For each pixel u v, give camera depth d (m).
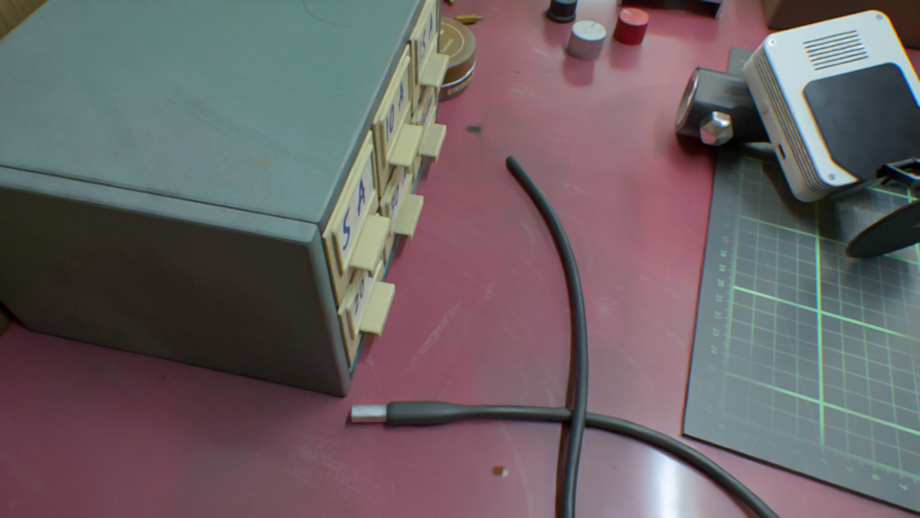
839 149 0.296
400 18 0.250
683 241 0.319
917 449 0.250
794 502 0.238
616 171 0.350
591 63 0.415
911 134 0.297
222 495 0.234
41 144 0.198
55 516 0.227
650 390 0.266
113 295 0.229
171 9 0.249
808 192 0.309
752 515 0.235
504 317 0.287
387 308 0.265
